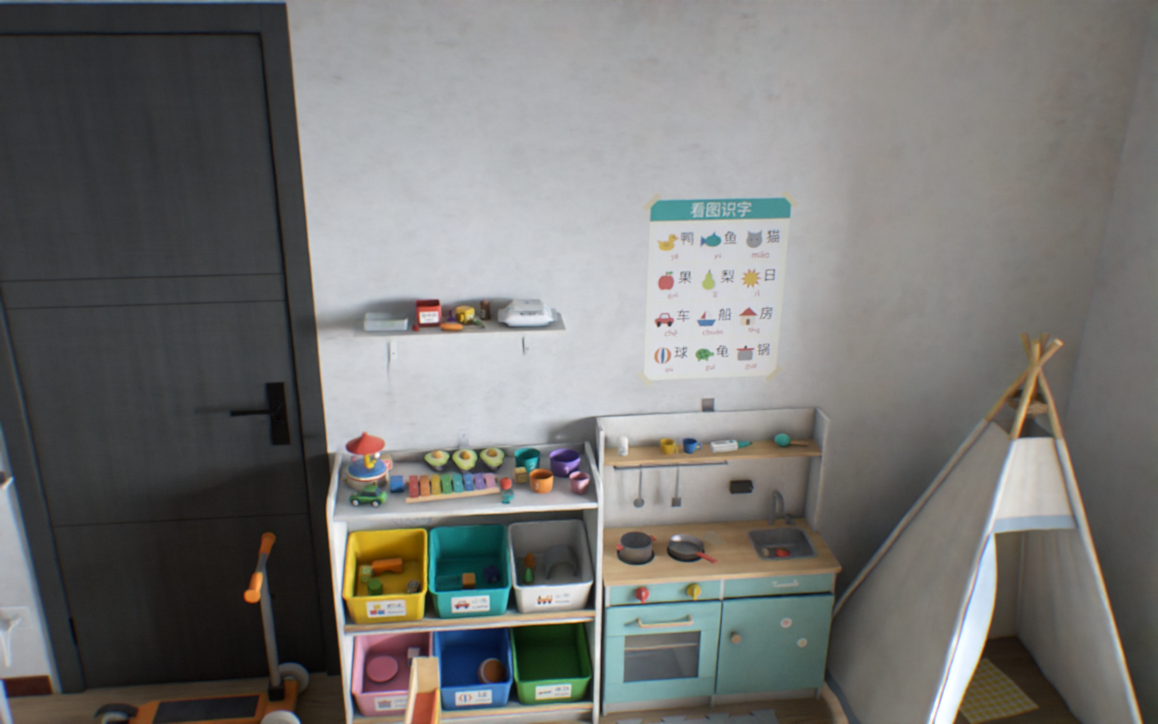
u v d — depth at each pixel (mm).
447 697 3154
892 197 3026
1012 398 2864
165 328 2932
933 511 3056
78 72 2646
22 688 3327
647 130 2869
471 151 2836
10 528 3118
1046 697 3371
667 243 3001
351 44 2694
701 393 3205
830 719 3270
